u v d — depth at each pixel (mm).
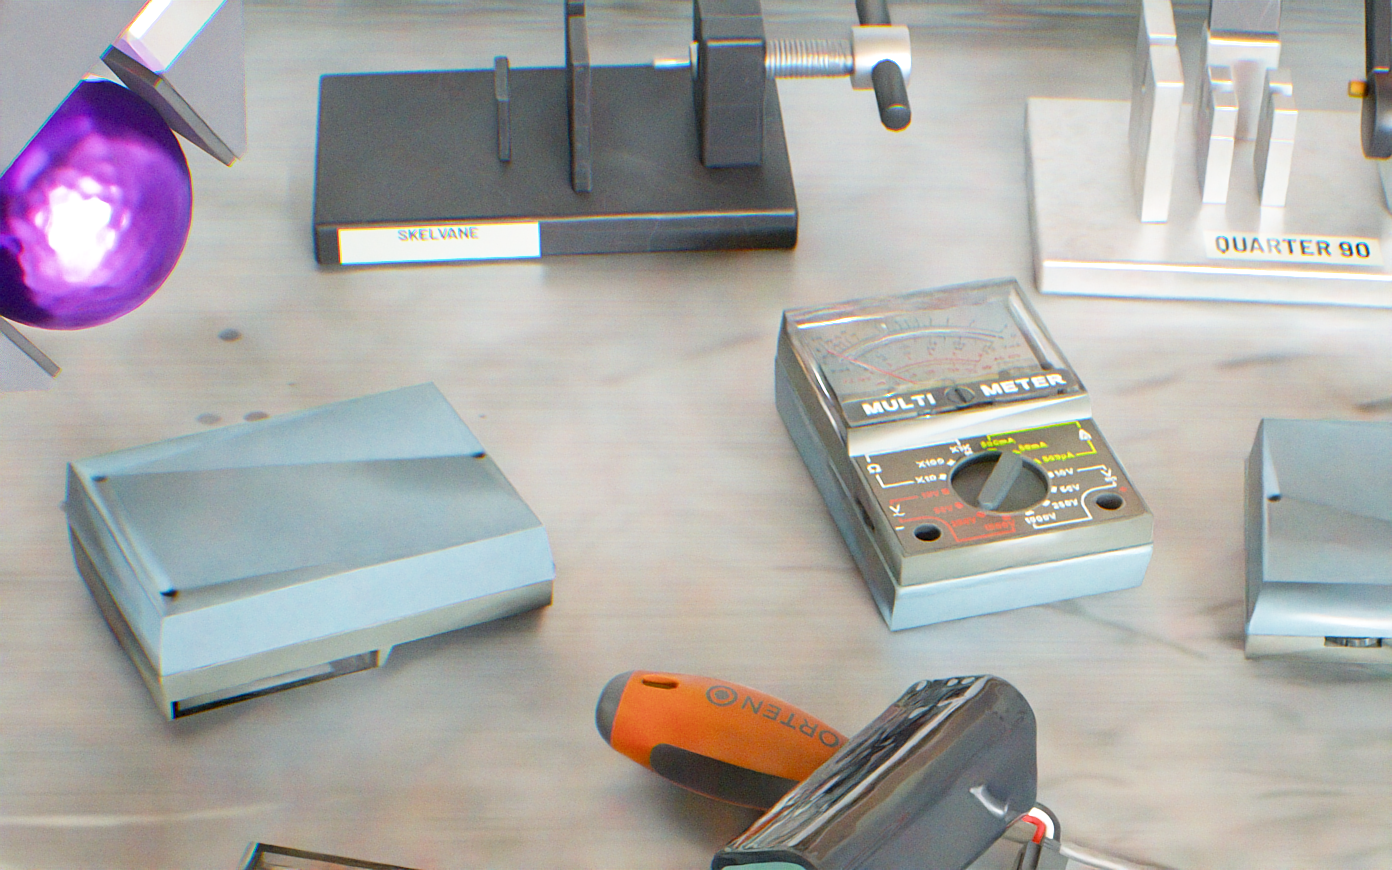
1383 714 755
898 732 670
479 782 711
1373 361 861
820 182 903
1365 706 756
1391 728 751
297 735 717
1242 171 905
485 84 903
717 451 807
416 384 817
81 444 788
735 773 695
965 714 668
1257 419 837
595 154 879
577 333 840
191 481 728
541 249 861
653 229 863
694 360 835
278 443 744
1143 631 769
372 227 847
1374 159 916
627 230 862
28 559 754
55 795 696
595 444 805
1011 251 885
